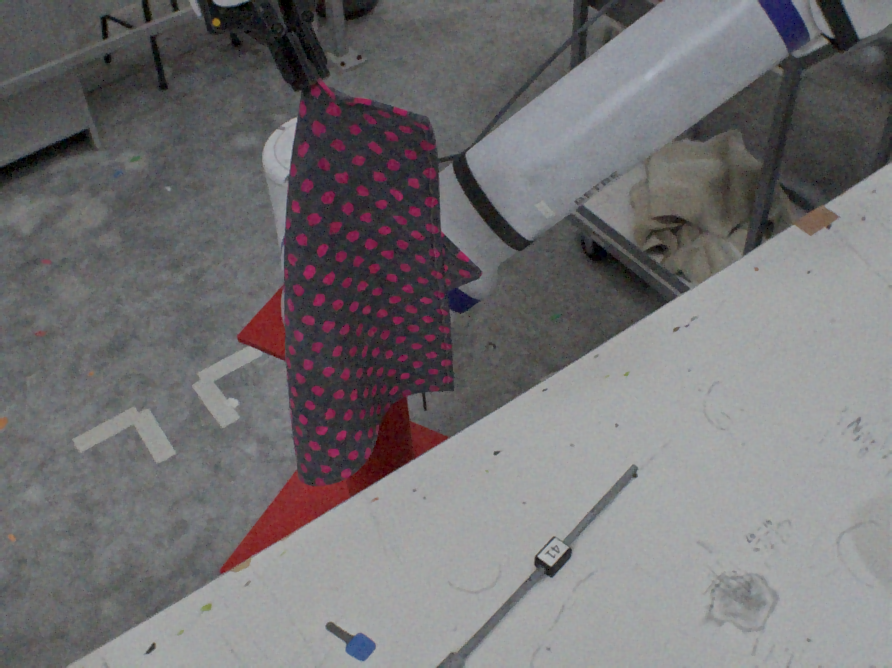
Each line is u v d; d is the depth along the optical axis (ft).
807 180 7.941
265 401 6.623
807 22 2.802
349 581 2.850
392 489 3.067
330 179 2.443
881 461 3.022
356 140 2.381
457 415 6.453
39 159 8.759
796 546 2.836
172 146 8.746
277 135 3.804
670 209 6.690
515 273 7.349
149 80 9.570
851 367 3.298
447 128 8.679
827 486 2.973
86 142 8.891
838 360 3.323
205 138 8.798
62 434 6.512
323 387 2.833
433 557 2.892
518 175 3.084
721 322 3.478
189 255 7.698
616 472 3.063
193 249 7.745
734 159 6.821
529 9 10.101
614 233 6.776
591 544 2.891
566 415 3.230
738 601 2.728
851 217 3.834
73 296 7.452
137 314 7.273
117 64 9.840
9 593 5.676
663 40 2.889
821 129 8.426
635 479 3.040
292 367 2.839
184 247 7.769
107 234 7.943
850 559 2.791
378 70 9.415
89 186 8.416
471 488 3.054
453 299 3.255
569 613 2.740
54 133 8.429
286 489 6.070
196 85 9.439
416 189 2.470
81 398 6.727
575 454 3.120
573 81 3.041
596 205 7.091
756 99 8.781
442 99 9.004
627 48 2.953
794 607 2.700
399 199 2.514
